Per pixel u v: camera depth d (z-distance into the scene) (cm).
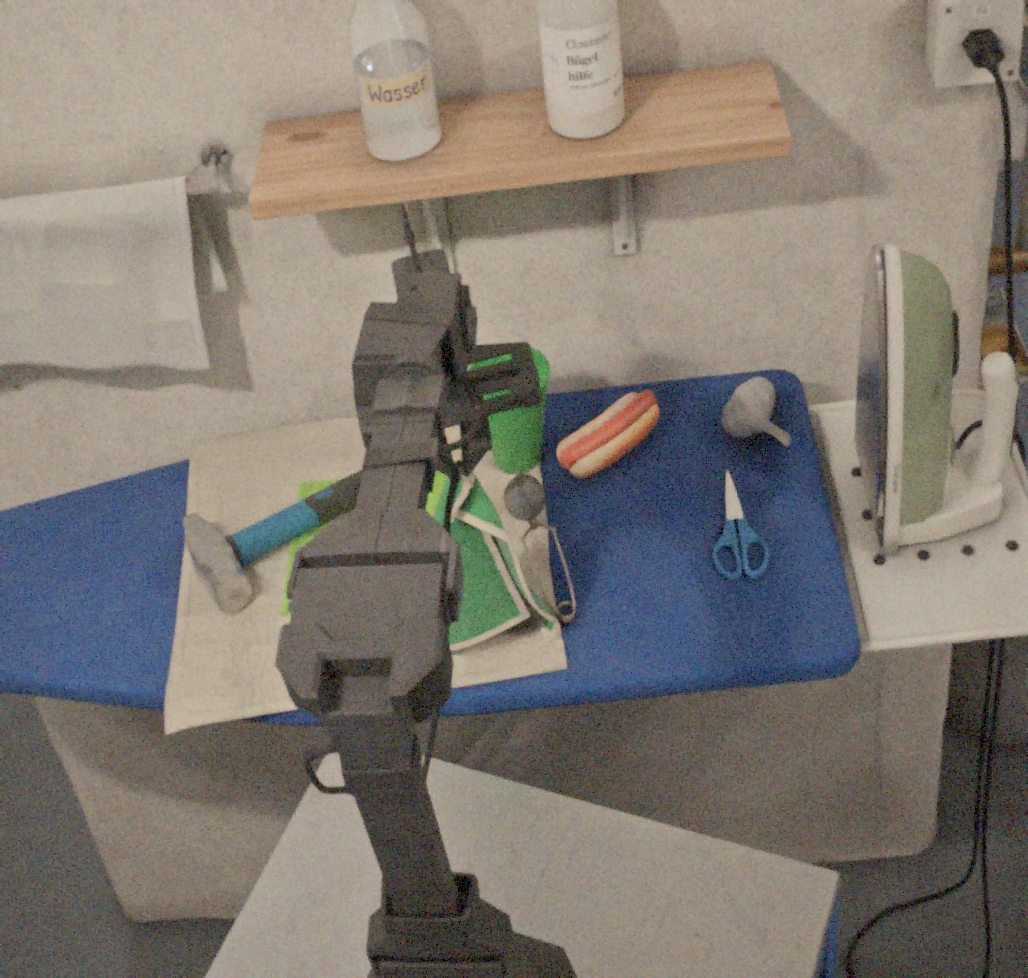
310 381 173.8
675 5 147.2
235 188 159.0
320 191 142.9
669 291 167.3
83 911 236.2
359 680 86.2
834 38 149.8
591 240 163.0
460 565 91.0
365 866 129.7
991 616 142.6
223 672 145.4
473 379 122.6
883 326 136.5
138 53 149.6
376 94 140.3
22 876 242.4
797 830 222.4
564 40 137.3
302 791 215.6
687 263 165.1
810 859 226.2
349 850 131.1
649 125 143.8
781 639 140.1
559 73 139.7
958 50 144.3
